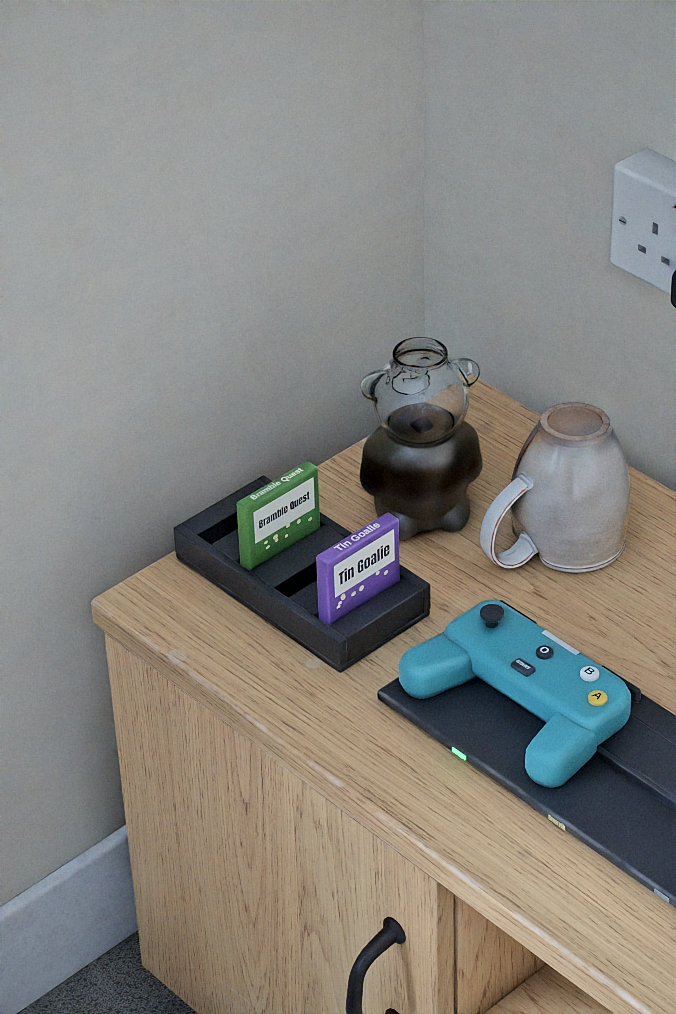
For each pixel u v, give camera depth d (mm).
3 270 1746
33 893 2075
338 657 1762
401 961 1740
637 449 1976
